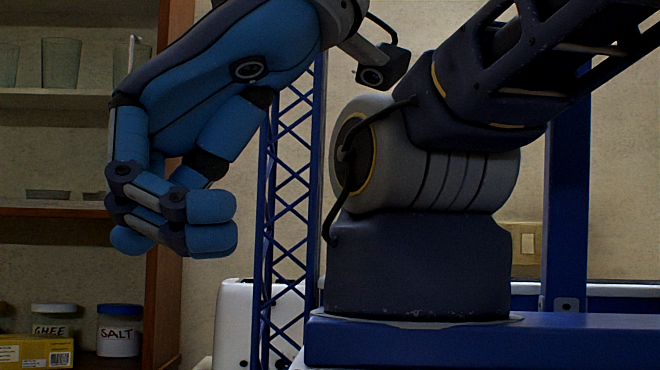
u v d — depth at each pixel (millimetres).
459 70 722
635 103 2099
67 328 1967
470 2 2112
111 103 401
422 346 760
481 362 758
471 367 758
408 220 802
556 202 963
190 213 371
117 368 1814
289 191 2092
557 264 960
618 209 2087
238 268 2083
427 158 790
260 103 436
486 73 690
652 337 754
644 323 807
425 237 796
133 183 377
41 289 2064
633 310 1065
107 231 2071
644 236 2083
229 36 408
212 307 2079
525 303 1069
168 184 378
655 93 2100
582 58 670
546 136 989
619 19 622
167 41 1795
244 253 2085
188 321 2078
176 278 1998
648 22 2108
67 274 2066
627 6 609
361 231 793
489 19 697
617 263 2080
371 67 515
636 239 2083
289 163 2095
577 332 757
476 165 802
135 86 396
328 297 819
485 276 795
